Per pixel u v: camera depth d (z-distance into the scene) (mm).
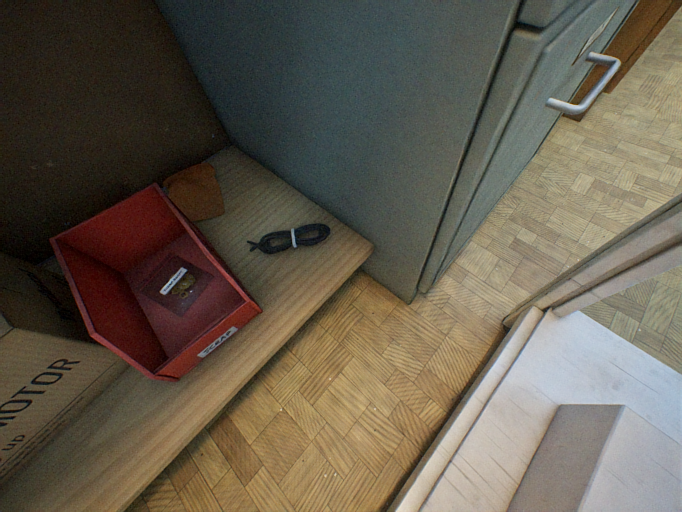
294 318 436
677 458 250
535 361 384
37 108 413
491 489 319
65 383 346
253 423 494
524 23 161
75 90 429
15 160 426
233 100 491
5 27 361
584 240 643
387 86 246
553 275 604
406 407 493
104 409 386
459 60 191
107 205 543
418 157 279
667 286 578
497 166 311
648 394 358
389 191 355
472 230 525
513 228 672
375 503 430
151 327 433
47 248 513
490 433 345
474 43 178
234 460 468
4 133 405
